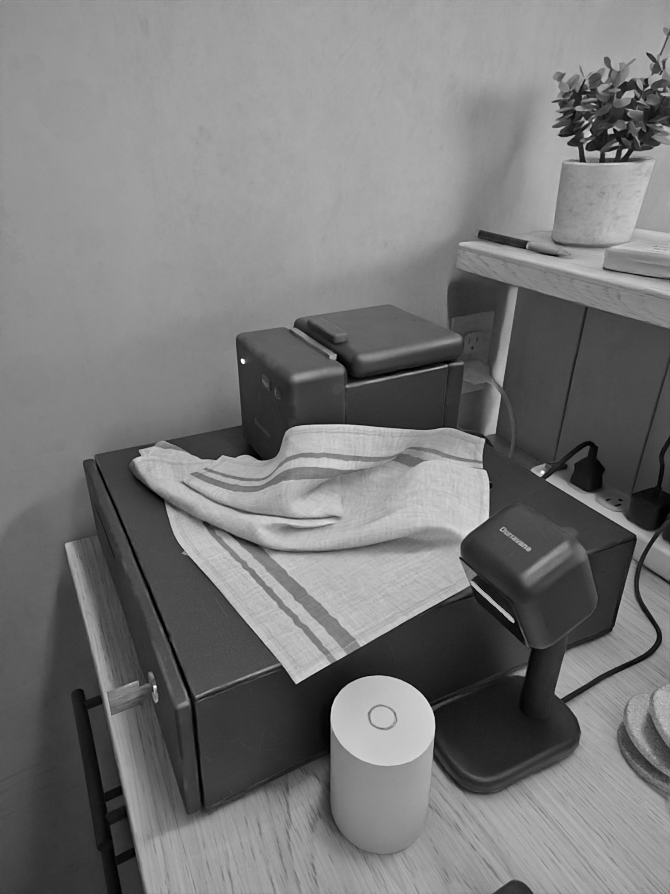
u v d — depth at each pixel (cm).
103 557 71.5
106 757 93.2
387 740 41.6
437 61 72.4
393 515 53.0
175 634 45.5
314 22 65.3
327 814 46.2
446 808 46.6
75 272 64.6
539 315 85.7
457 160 78.4
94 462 68.2
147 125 62.3
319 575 50.7
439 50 72.1
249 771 46.1
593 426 81.7
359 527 52.9
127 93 60.7
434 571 51.2
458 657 52.0
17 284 63.0
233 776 45.5
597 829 45.7
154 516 58.4
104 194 63.0
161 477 61.0
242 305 73.5
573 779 48.7
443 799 47.1
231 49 63.0
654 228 97.8
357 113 70.7
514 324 90.0
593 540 55.3
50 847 95.5
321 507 56.2
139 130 62.2
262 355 60.2
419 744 41.4
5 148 58.5
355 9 66.6
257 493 56.9
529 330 87.7
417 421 63.6
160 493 59.8
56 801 92.4
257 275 72.9
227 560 52.4
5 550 73.5
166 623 46.5
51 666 82.7
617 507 73.7
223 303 72.4
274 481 56.1
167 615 47.2
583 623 58.3
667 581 68.2
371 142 72.6
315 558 52.6
